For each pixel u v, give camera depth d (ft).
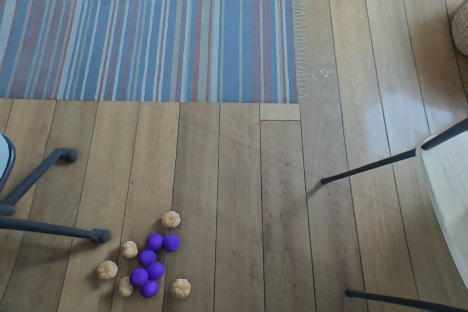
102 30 4.293
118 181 3.580
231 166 3.653
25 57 4.123
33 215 3.444
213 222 3.428
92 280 3.221
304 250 3.338
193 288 3.201
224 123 3.848
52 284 3.209
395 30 4.350
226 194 3.535
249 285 3.214
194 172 3.625
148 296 3.042
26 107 3.897
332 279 3.243
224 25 4.348
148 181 3.582
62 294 3.178
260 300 3.168
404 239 3.389
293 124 3.854
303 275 3.254
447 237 1.982
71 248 3.327
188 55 4.172
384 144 3.768
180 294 3.056
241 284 3.216
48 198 3.508
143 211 3.463
